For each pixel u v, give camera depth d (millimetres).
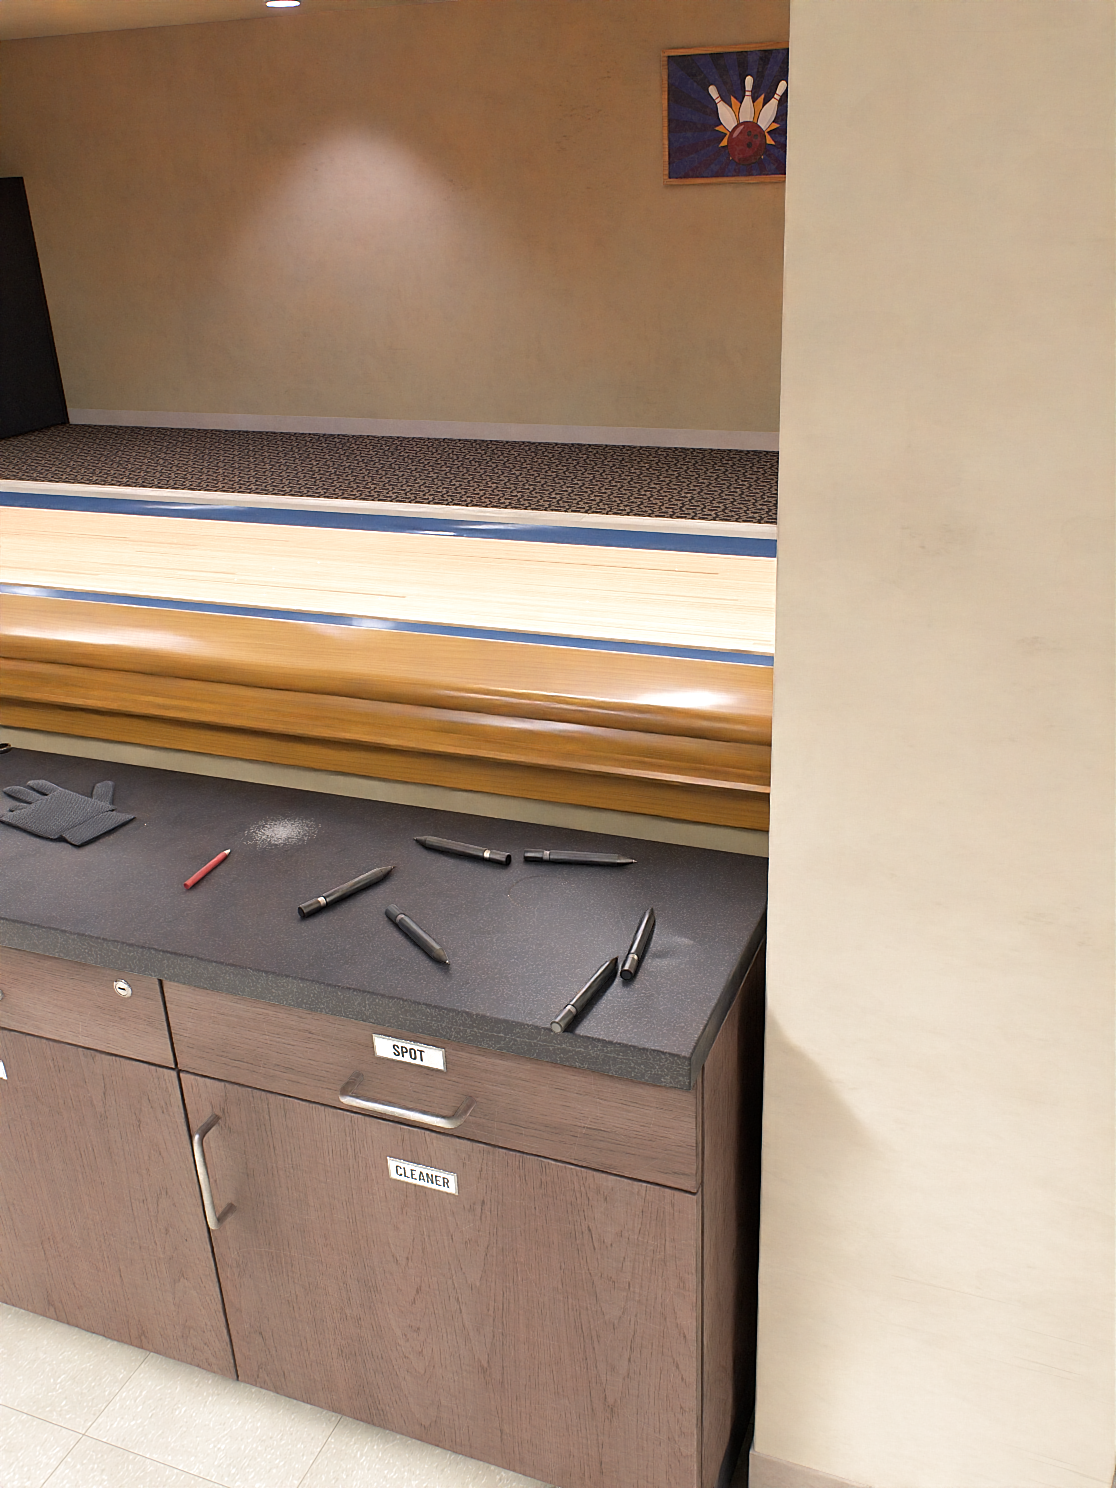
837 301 1027
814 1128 1350
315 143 7364
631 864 1505
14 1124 1637
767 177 6564
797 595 1133
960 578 1077
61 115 7865
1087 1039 1199
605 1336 1401
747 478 6547
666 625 4584
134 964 1402
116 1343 1871
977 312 994
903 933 1224
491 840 1571
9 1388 1808
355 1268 1507
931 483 1056
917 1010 1251
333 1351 1584
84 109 7795
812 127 985
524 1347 1455
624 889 1455
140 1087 1519
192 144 7634
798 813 1215
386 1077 1367
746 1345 1618
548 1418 1488
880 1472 1508
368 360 7769
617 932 1375
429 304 7494
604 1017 1242
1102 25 896
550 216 7051
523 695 1604
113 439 8153
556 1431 1492
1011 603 1070
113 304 8250
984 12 917
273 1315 1599
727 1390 1536
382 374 7772
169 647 1803
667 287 6975
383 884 1485
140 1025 1476
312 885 1490
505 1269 1416
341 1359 1584
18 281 8190
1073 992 1186
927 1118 1295
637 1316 1372
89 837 1606
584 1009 1254
